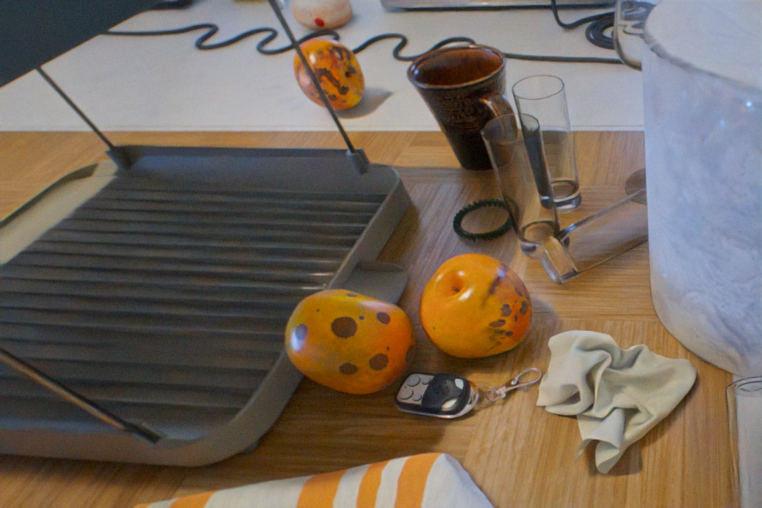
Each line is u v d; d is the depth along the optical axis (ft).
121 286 1.392
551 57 2.295
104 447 1.036
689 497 1.021
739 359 1.145
